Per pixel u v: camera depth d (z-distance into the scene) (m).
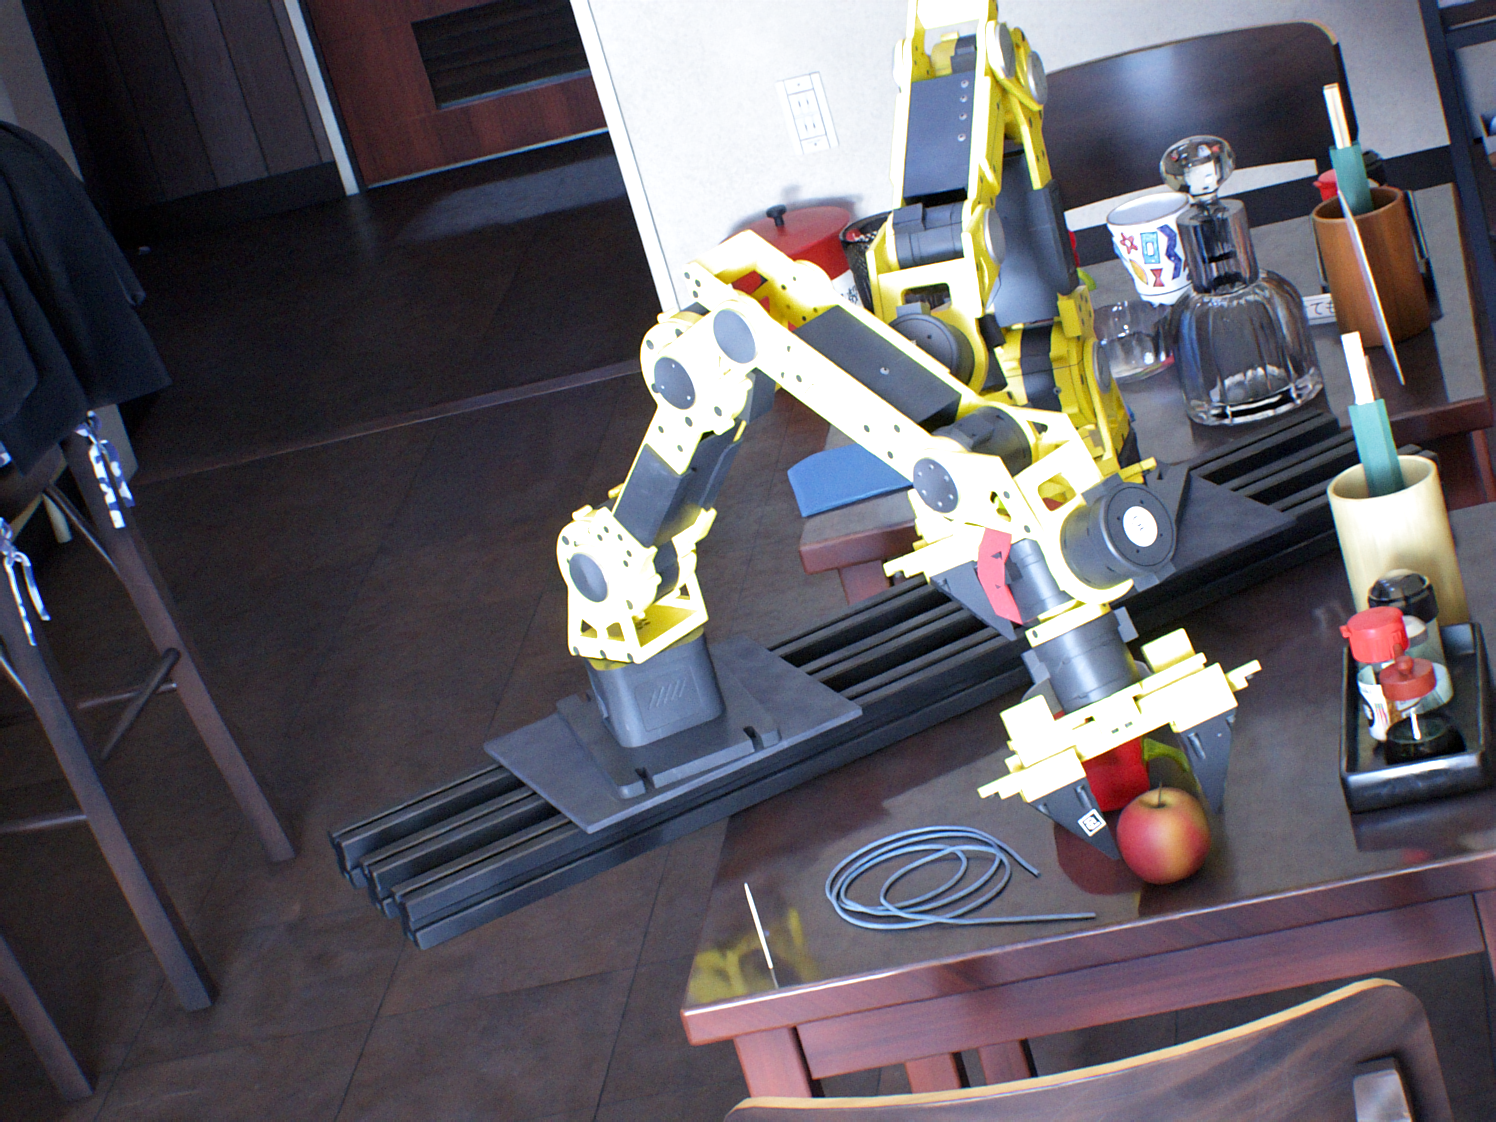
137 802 5.410
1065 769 2.763
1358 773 2.798
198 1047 4.665
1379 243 3.606
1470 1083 3.839
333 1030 4.610
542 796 3.111
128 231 8.158
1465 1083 3.841
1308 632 3.113
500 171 7.937
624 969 4.551
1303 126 4.346
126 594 6.206
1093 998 2.820
